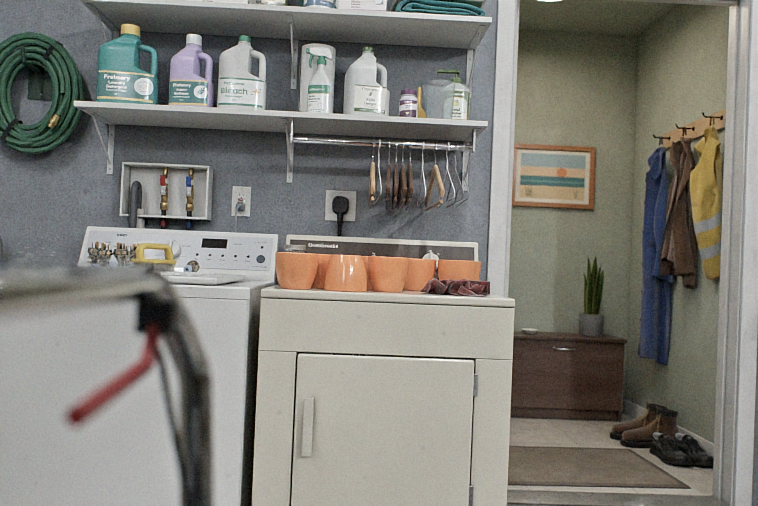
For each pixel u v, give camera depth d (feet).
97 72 7.799
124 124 8.558
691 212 11.639
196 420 1.803
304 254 6.128
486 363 6.074
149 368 1.613
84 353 6.046
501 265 8.682
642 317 12.719
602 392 13.527
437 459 6.002
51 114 8.221
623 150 14.606
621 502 8.793
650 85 13.936
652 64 13.883
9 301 0.971
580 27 14.272
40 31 8.563
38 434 6.024
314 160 8.666
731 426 8.864
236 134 8.635
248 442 6.443
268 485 5.992
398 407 5.995
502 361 6.079
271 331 6.009
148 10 7.850
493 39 8.766
